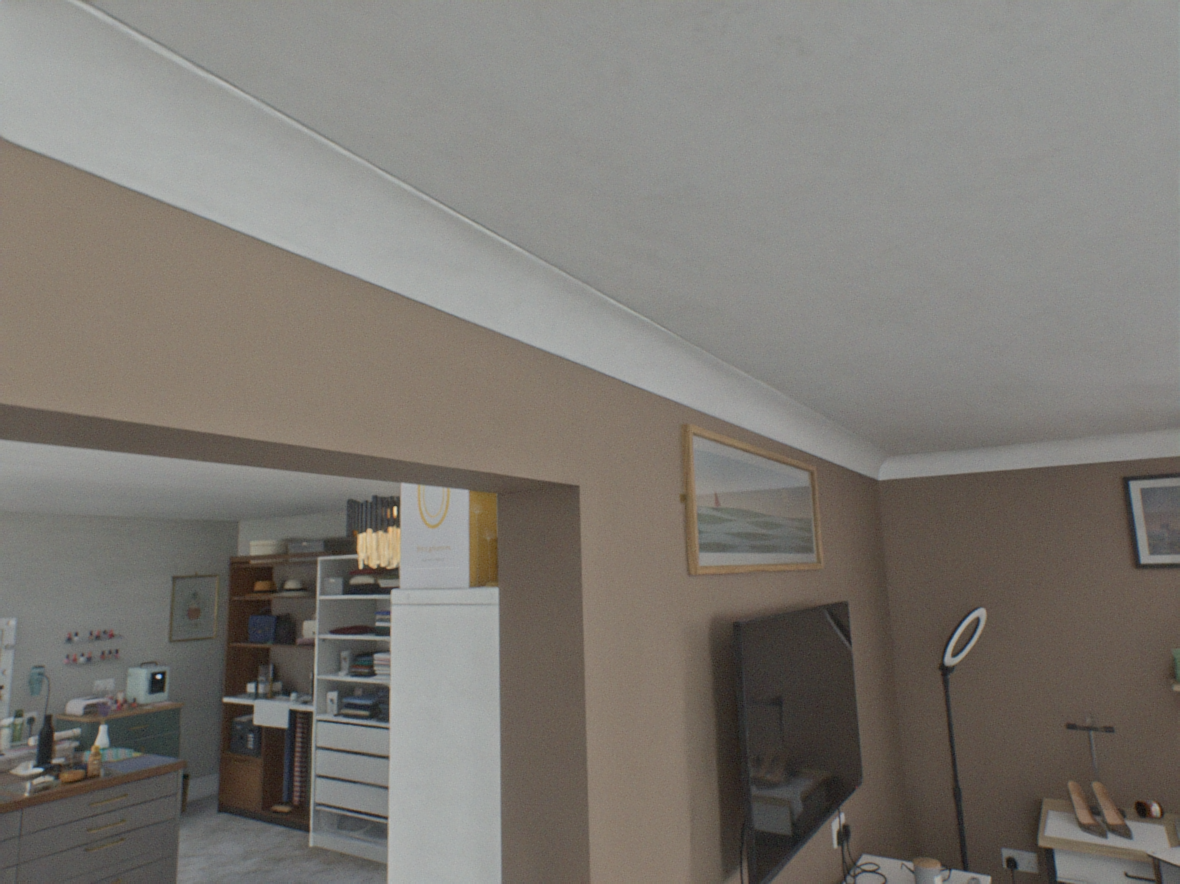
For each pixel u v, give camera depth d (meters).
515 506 1.672
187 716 6.597
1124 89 0.917
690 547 1.993
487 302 1.365
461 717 1.783
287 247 1.022
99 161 0.827
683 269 1.421
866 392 2.498
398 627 1.925
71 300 0.796
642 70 0.851
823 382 2.342
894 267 1.442
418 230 1.178
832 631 2.643
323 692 5.556
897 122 0.967
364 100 0.891
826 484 3.236
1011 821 3.639
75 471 3.748
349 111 0.912
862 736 3.286
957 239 1.326
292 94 0.877
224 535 7.054
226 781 6.158
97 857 3.737
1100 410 2.926
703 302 1.601
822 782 2.366
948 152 1.042
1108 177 1.127
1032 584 3.699
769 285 1.515
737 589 2.264
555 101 0.903
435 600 1.868
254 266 0.984
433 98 0.891
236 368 0.947
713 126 0.963
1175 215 1.261
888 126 0.976
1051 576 3.662
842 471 3.495
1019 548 3.745
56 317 0.782
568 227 1.233
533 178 1.077
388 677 5.176
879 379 2.325
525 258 1.332
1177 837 3.034
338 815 5.556
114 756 4.265
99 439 0.931
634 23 0.778
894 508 4.074
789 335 1.850
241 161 0.945
